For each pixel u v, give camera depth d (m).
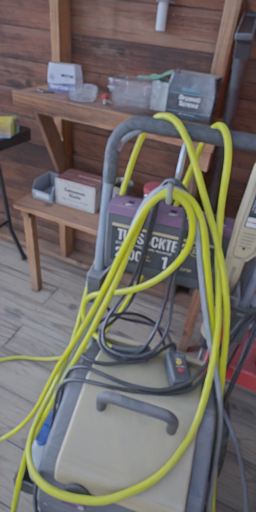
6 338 1.416
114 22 1.215
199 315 1.640
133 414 0.660
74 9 1.249
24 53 1.425
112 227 0.758
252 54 1.093
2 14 1.375
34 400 1.205
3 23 1.394
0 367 1.301
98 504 0.579
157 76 1.099
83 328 0.766
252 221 0.619
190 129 0.654
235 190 1.352
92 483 0.604
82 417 0.658
